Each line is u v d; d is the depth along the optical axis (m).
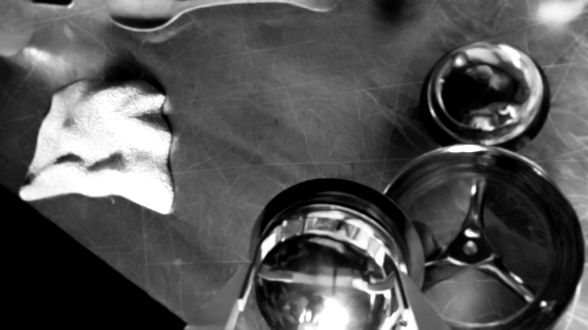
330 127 0.402
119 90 0.440
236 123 0.427
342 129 0.399
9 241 1.320
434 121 0.366
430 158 0.286
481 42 0.341
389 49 0.398
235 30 0.441
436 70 0.363
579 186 0.344
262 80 0.426
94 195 0.453
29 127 0.493
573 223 0.258
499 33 0.375
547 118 0.356
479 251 0.341
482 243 0.341
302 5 0.409
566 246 0.288
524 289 0.327
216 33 0.446
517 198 0.354
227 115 0.431
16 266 1.222
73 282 1.323
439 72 0.348
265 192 0.410
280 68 0.423
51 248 1.416
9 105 0.505
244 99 0.429
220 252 0.414
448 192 0.368
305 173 0.403
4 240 1.312
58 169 0.443
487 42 0.340
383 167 0.385
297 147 0.408
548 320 0.258
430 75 0.382
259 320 0.396
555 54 0.361
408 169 0.287
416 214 0.361
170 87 0.452
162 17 0.463
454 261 0.344
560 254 0.311
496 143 0.346
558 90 0.357
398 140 0.385
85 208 0.459
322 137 0.403
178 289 0.420
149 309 1.385
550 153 0.352
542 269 0.343
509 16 0.374
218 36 0.445
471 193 0.348
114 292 1.425
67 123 0.449
